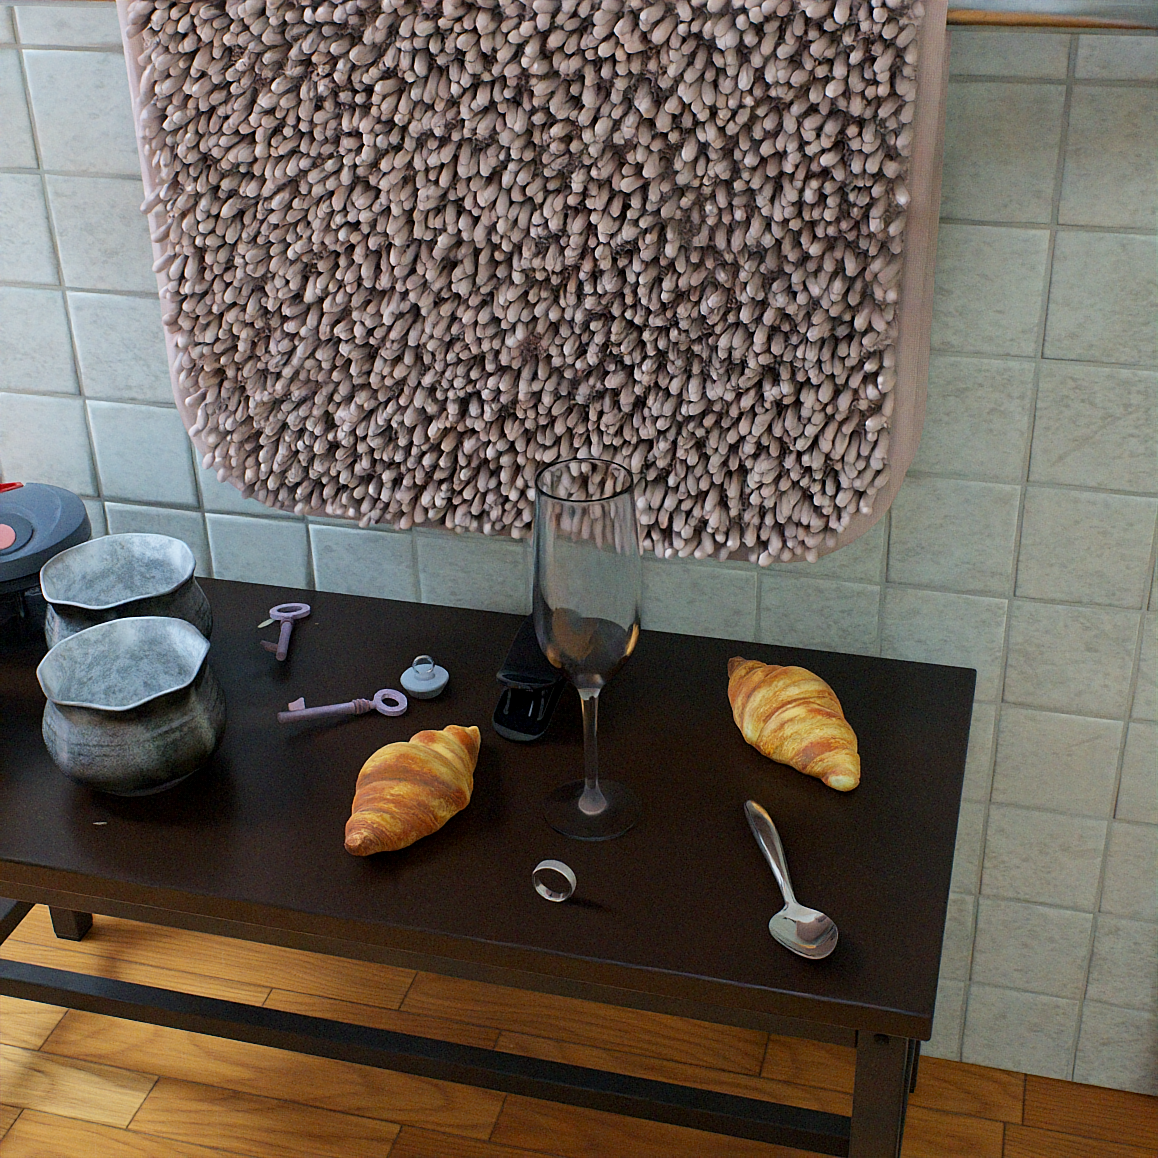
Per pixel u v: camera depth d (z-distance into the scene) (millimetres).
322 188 963
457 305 991
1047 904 1191
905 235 909
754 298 940
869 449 958
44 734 999
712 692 1090
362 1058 1191
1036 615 1084
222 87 965
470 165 939
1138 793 1126
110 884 945
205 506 1222
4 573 1112
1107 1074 1248
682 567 1139
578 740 1047
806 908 895
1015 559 1071
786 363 949
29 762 1043
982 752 1144
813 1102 1252
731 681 1064
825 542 1010
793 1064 1286
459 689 1102
